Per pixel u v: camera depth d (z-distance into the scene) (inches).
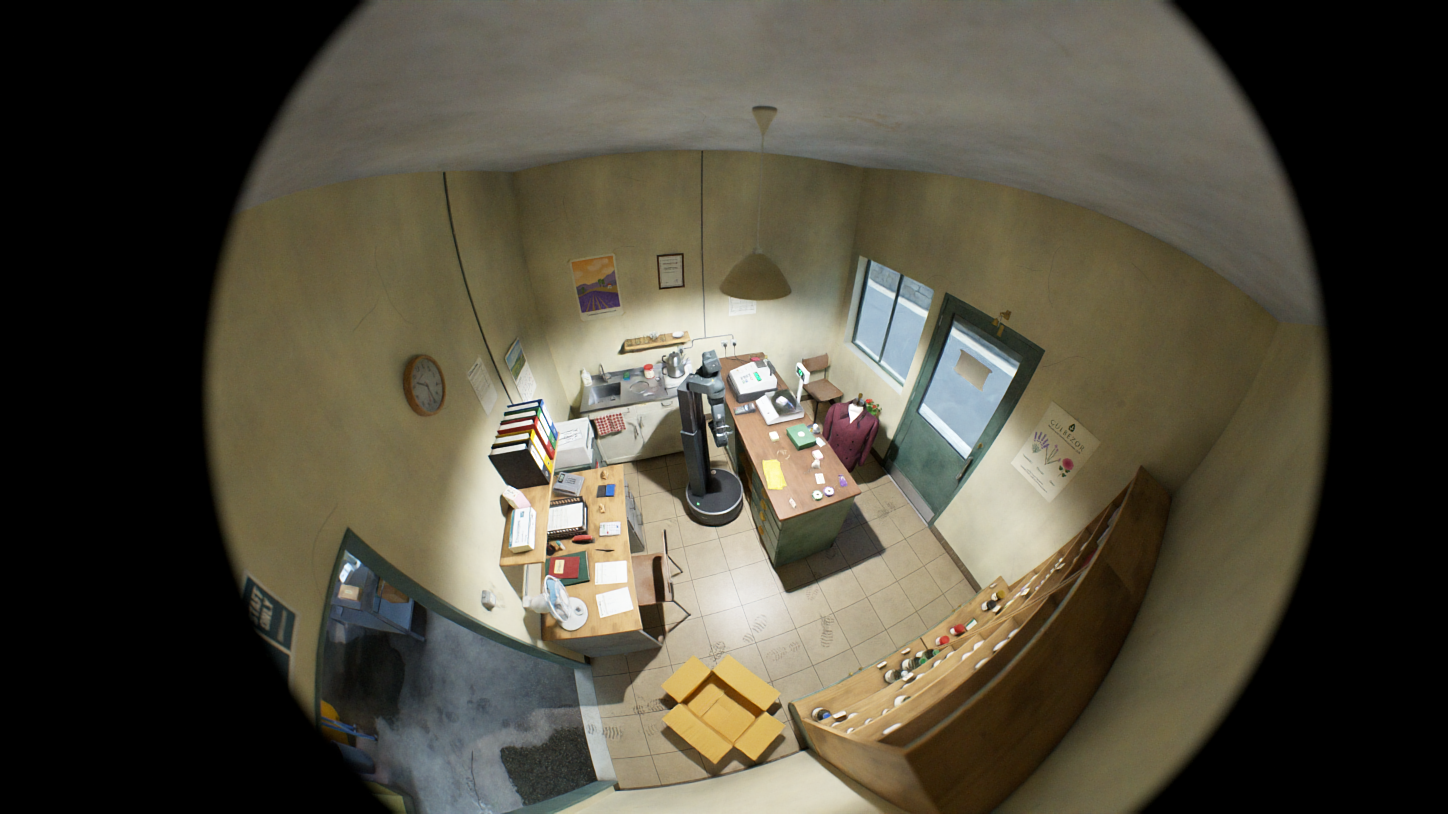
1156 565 18.94
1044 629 18.87
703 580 90.41
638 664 65.28
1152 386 33.79
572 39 10.36
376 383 21.95
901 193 91.43
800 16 10.86
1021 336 65.19
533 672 54.34
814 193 105.74
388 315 24.36
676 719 50.23
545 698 49.04
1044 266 54.26
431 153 20.34
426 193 28.64
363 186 13.48
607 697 55.02
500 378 61.90
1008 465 73.49
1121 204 24.07
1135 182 14.74
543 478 59.68
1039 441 63.15
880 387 127.11
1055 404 57.96
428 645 44.68
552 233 81.60
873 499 120.10
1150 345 33.27
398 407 26.34
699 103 32.31
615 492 82.56
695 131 52.87
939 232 82.17
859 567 96.22
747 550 100.66
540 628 47.88
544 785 25.74
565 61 13.26
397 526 21.15
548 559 61.62
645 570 75.36
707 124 46.46
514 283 73.58
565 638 47.82
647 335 117.03
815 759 37.66
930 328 95.69
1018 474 70.26
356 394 17.93
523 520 50.39
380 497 19.48
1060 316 53.46
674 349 125.05
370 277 19.54
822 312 140.50
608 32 10.83
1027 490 67.35
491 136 25.57
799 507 77.18
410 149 15.19
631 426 115.83
